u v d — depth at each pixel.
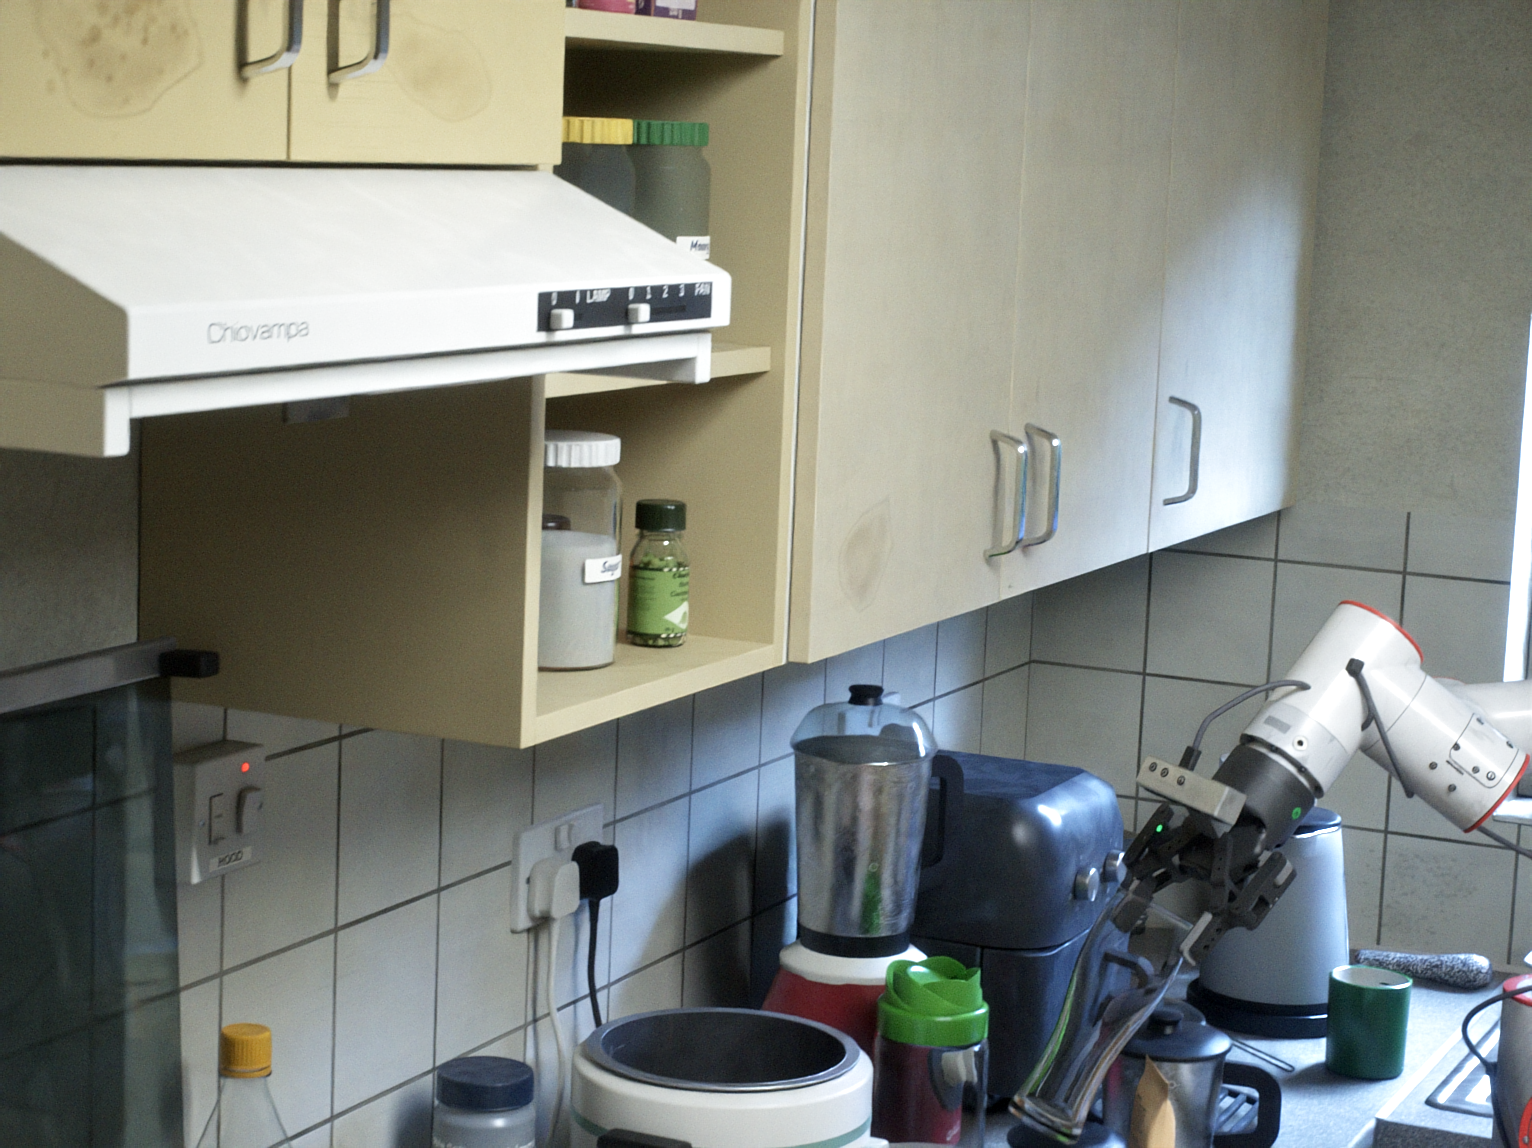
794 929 3.171
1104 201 2.840
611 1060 2.472
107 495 2.071
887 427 2.434
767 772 3.073
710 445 2.333
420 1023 2.510
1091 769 3.718
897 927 2.749
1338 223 3.516
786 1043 2.608
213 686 2.092
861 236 2.352
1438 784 2.405
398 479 2.011
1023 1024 2.884
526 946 2.659
